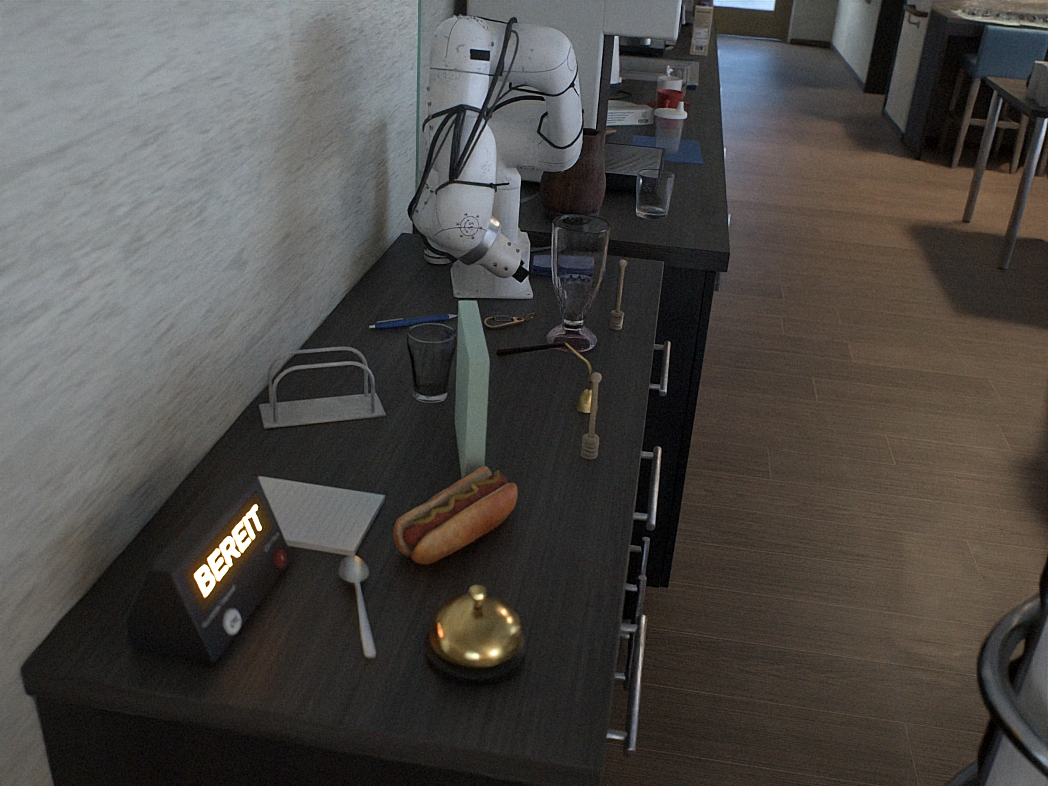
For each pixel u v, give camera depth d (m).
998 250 5.066
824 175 6.185
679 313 2.016
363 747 0.831
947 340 3.979
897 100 7.512
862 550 2.666
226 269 1.180
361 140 1.625
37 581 0.873
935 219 5.487
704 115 3.091
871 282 4.522
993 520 2.834
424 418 1.291
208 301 1.143
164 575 0.837
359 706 0.844
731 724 2.083
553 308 1.643
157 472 1.071
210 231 1.125
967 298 4.418
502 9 2.100
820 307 4.210
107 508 0.977
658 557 2.275
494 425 1.286
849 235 5.126
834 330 3.998
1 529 0.813
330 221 1.525
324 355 1.436
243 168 1.191
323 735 0.832
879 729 2.094
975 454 3.168
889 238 5.125
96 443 0.942
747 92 8.538
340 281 1.610
